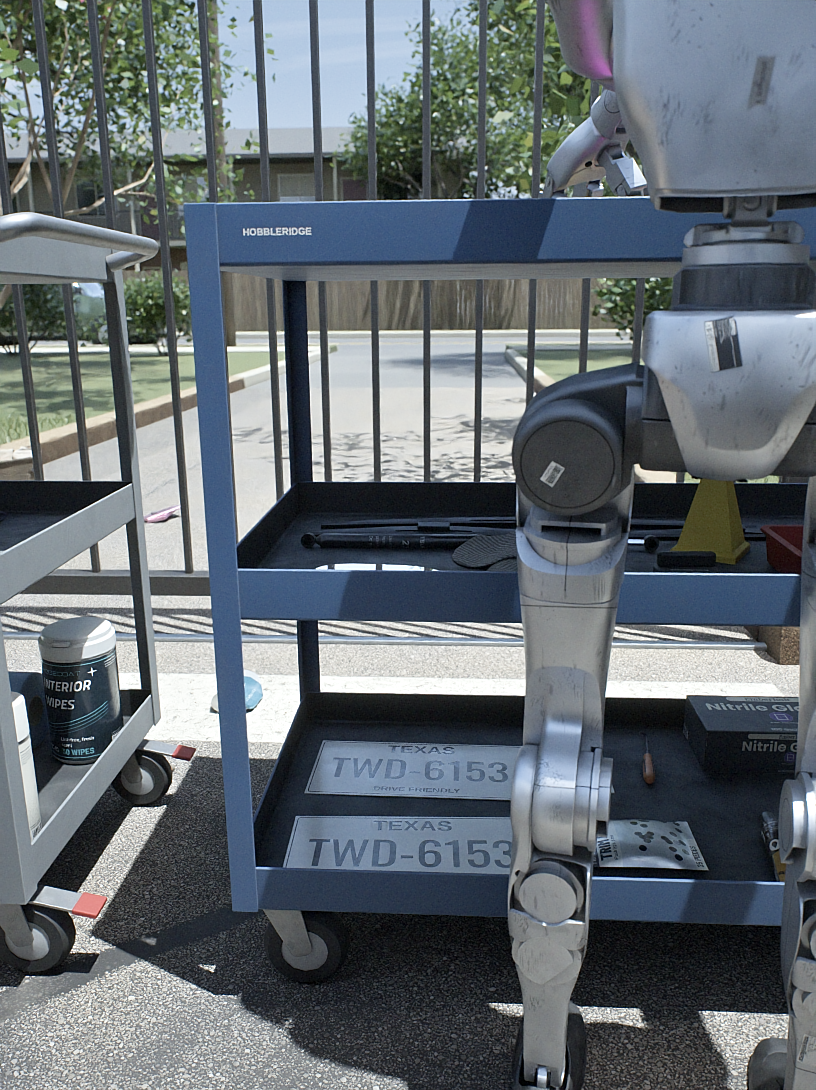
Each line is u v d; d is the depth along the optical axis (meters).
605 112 0.921
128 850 1.300
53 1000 1.019
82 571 2.096
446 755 1.299
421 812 1.157
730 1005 1.004
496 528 1.189
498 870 1.033
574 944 0.776
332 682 1.878
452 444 5.123
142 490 3.890
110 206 1.865
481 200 0.771
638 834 1.066
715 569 0.946
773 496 1.278
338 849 1.076
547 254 0.779
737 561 1.062
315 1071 0.921
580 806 0.734
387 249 0.786
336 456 4.741
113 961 1.079
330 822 1.132
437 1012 0.997
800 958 0.723
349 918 1.152
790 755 1.236
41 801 1.190
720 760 1.244
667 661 1.975
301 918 1.006
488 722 1.398
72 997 1.023
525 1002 0.824
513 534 1.120
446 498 1.307
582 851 0.781
